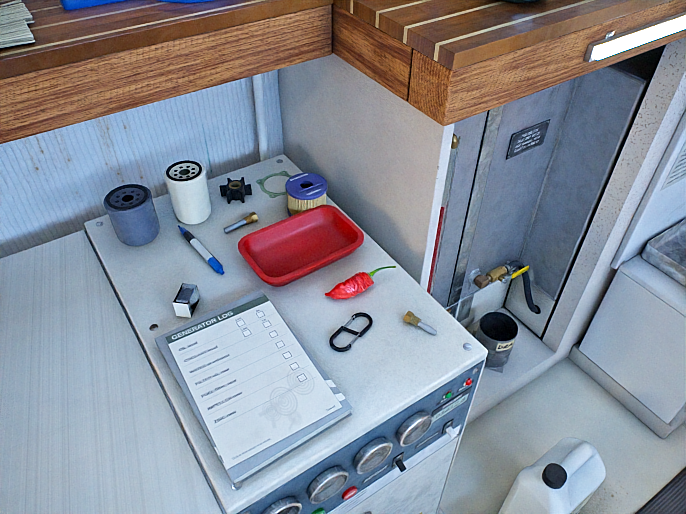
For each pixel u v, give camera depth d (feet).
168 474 1.953
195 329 2.296
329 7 2.441
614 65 3.530
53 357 2.310
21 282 2.619
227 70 2.344
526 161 4.032
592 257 4.242
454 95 2.057
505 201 4.204
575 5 2.283
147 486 1.921
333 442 1.999
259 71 2.433
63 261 2.725
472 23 2.131
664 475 4.476
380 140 2.680
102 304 2.525
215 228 2.847
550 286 4.751
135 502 1.881
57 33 2.019
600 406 4.929
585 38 2.311
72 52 1.965
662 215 4.248
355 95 2.715
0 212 2.917
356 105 2.743
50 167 2.925
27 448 2.018
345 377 2.200
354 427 2.043
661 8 2.504
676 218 4.491
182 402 2.111
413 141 2.455
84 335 2.395
